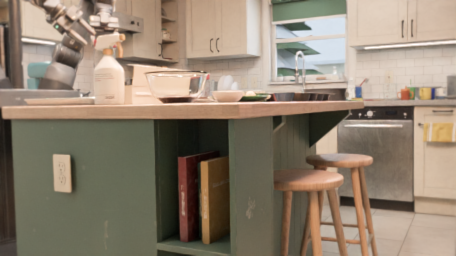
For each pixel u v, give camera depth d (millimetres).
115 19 1798
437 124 3335
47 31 3514
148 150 1233
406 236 2947
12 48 2045
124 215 1286
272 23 4644
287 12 4571
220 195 1271
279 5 4609
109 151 1299
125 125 1266
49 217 1431
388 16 3763
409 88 3586
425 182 3461
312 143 2454
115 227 1304
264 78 4668
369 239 2201
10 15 2038
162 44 5215
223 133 1386
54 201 1417
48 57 3926
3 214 2127
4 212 2126
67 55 2108
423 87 3705
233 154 1111
